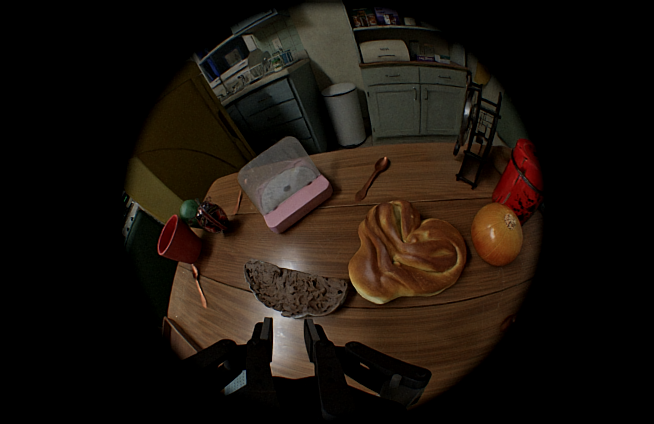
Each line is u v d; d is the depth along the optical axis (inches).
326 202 11.98
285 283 8.99
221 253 12.13
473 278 6.55
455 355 4.68
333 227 10.73
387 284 6.53
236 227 13.23
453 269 5.93
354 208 11.08
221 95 49.69
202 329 8.51
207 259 12.23
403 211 7.99
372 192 11.39
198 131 23.13
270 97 37.01
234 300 9.51
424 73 32.97
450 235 6.52
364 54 32.31
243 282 10.15
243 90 33.71
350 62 43.60
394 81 37.74
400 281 6.42
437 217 9.10
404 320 6.72
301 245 10.62
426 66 31.27
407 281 6.27
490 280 6.04
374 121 50.87
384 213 8.53
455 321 5.75
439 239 6.56
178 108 17.23
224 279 10.65
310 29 32.69
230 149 32.35
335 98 45.73
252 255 11.19
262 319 8.42
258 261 10.13
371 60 33.33
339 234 10.34
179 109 17.52
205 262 12.11
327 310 7.47
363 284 7.11
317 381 2.06
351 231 10.24
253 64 33.30
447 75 30.82
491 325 4.66
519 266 5.44
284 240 11.17
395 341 6.25
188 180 22.66
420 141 55.17
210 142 26.54
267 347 3.13
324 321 7.71
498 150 8.66
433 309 6.54
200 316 9.20
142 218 13.90
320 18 28.76
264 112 41.03
